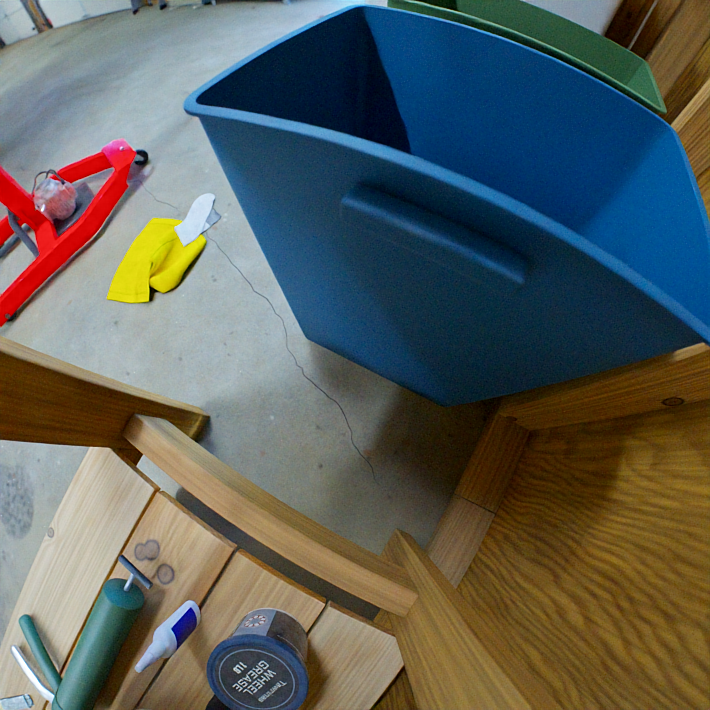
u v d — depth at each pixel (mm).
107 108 1071
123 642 245
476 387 404
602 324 167
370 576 307
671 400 238
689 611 117
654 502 214
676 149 178
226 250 743
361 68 326
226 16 1480
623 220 254
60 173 795
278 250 325
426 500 553
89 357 653
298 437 597
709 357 168
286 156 183
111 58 1363
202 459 381
